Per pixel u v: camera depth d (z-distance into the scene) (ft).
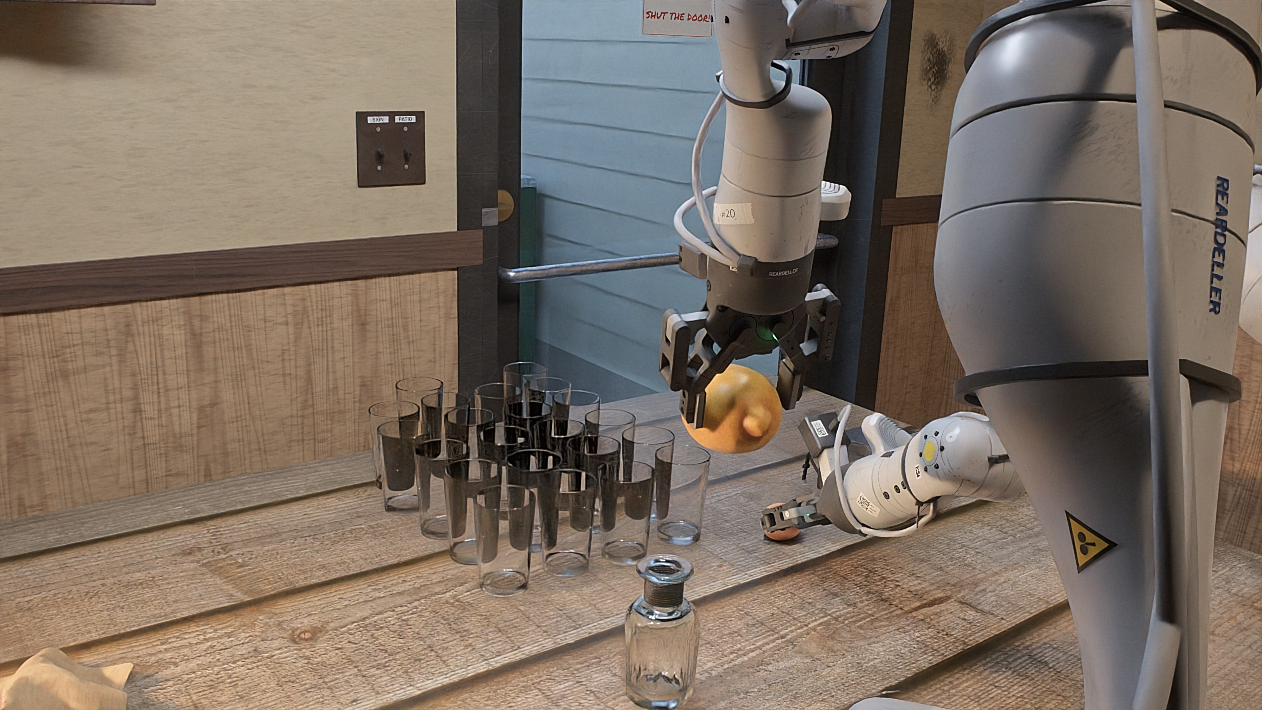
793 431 5.450
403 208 5.661
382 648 3.364
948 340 8.745
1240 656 3.467
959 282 1.059
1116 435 0.942
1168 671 0.701
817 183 2.367
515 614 3.600
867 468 3.505
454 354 6.056
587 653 3.383
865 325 8.077
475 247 5.947
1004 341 1.013
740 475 4.859
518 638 3.454
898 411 8.602
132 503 4.324
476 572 3.877
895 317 8.297
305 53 5.162
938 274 1.107
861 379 8.200
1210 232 0.966
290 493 4.486
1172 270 0.749
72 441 4.944
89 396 4.943
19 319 4.688
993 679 3.307
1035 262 0.984
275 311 5.381
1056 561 1.051
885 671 3.336
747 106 2.223
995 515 4.518
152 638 3.358
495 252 6.033
